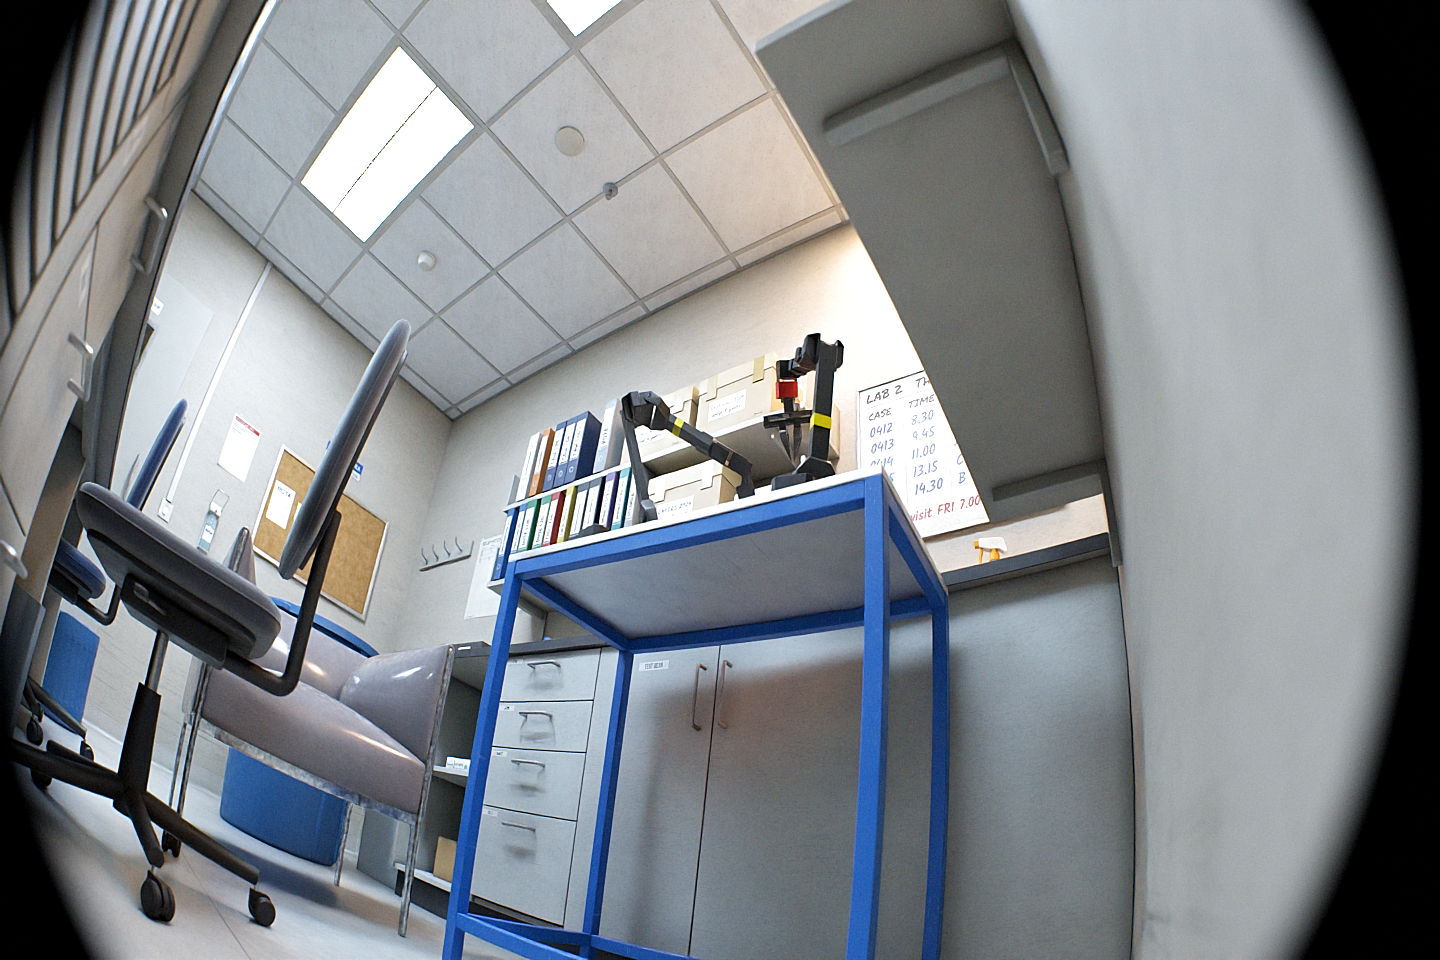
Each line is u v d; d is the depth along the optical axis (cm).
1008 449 107.0
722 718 164.8
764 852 141.6
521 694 214.9
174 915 62.4
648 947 146.7
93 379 80.6
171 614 86.1
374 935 125.9
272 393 347.5
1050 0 26.4
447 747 261.3
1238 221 10.3
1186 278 17.1
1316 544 8.6
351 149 286.6
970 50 56.9
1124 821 98.0
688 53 241.7
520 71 253.3
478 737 134.5
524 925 130.9
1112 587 119.0
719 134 270.8
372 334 402.1
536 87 259.4
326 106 264.6
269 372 347.1
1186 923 25.6
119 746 215.0
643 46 241.1
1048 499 116.8
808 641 159.4
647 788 168.9
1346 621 7.0
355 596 376.8
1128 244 28.0
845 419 252.3
